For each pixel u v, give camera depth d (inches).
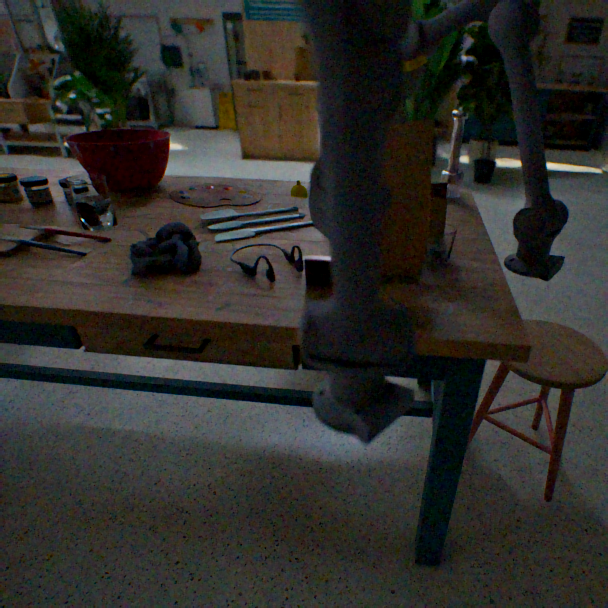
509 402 64.51
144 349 30.94
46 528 44.63
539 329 48.90
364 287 15.03
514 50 28.16
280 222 41.72
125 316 26.49
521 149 30.73
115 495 48.41
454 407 30.79
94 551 42.80
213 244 36.40
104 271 31.32
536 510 48.81
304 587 40.76
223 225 39.12
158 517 46.34
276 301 28.34
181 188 50.65
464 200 50.76
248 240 37.43
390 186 28.72
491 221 138.29
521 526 47.04
